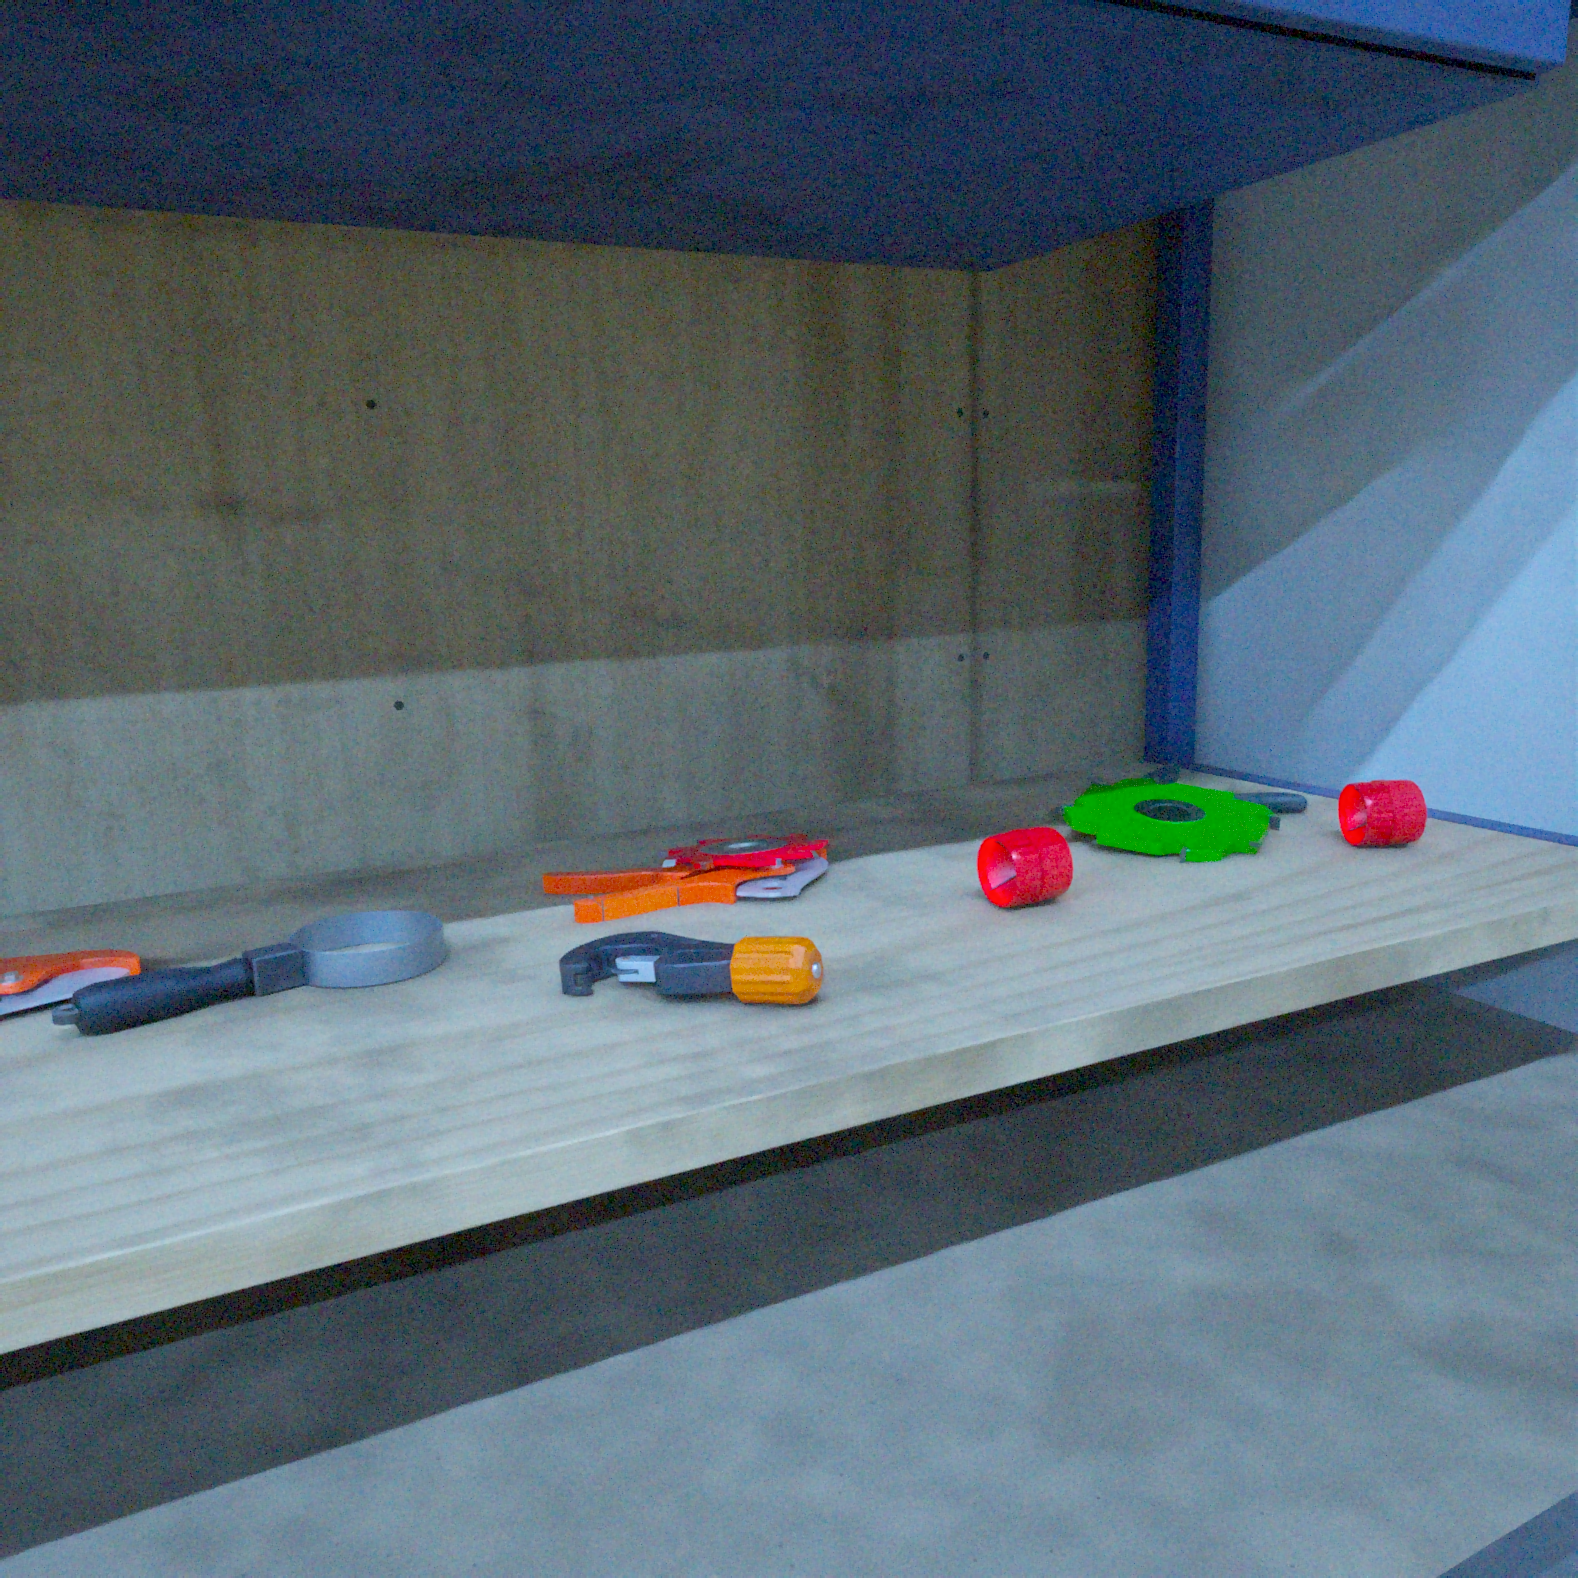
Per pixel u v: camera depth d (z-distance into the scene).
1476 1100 1.014
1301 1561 0.573
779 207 0.956
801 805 1.306
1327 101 0.759
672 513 1.194
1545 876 0.945
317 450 1.049
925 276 1.271
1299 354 1.314
